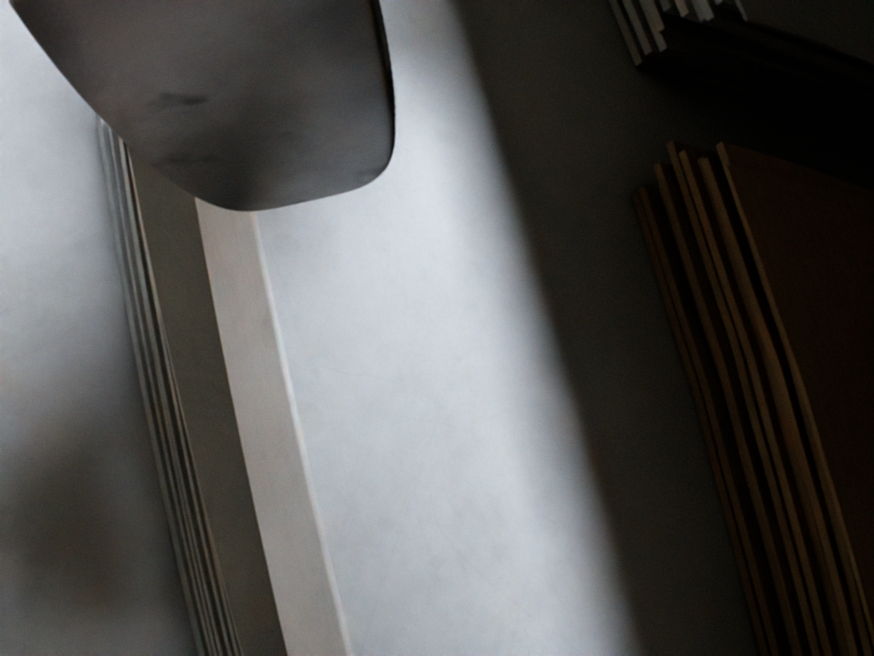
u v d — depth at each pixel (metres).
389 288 0.179
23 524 0.330
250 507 0.346
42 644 0.319
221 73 0.073
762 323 0.204
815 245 0.218
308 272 0.169
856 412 0.202
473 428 0.179
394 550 0.159
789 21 0.245
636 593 0.188
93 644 0.329
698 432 0.217
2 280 0.356
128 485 0.359
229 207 0.091
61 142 0.391
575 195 0.221
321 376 0.163
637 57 0.255
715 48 0.264
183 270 0.364
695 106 0.269
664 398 0.214
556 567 0.178
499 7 0.230
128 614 0.341
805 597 0.195
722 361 0.212
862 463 0.197
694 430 0.216
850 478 0.192
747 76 0.277
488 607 0.166
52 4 0.066
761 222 0.206
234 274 0.171
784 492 0.199
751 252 0.211
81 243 0.382
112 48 0.070
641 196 0.229
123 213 0.382
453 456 0.174
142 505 0.360
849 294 0.220
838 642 0.191
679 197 0.225
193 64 0.072
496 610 0.167
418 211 0.190
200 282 0.366
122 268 0.383
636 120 0.247
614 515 0.192
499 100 0.217
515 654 0.166
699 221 0.219
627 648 0.182
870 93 0.322
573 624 0.176
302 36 0.071
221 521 0.337
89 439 0.356
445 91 0.207
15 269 0.361
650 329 0.219
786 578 0.199
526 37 0.232
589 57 0.245
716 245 0.214
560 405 0.194
